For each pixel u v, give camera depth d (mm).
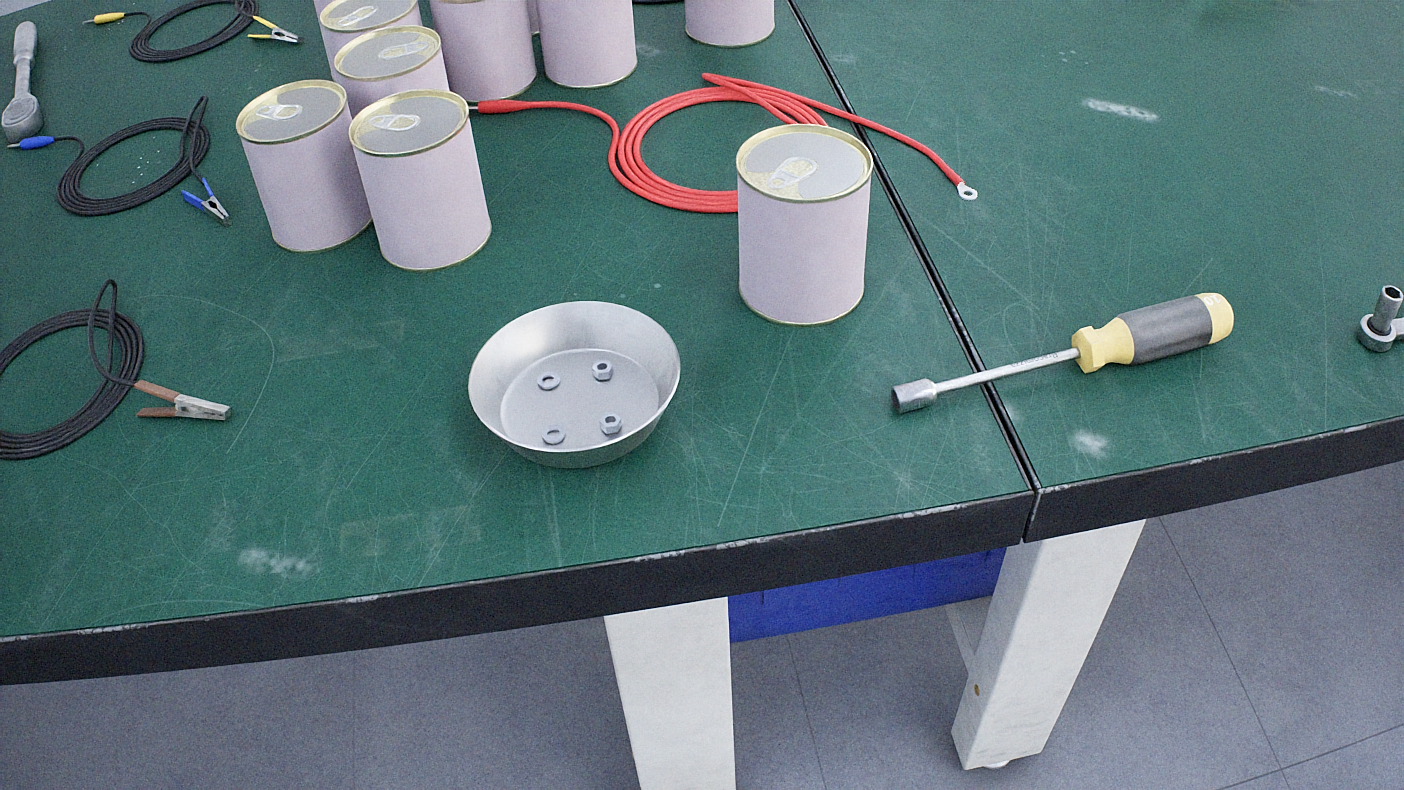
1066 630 1028
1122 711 1304
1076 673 1104
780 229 590
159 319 664
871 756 1282
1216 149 765
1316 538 1471
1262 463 572
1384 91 840
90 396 616
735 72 846
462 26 777
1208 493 582
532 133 793
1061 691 1129
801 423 586
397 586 518
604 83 834
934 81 831
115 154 814
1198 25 909
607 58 820
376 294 671
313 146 651
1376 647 1334
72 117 869
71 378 628
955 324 642
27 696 1332
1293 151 766
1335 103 820
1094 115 796
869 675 1360
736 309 650
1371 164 757
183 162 789
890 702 1332
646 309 652
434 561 528
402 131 640
